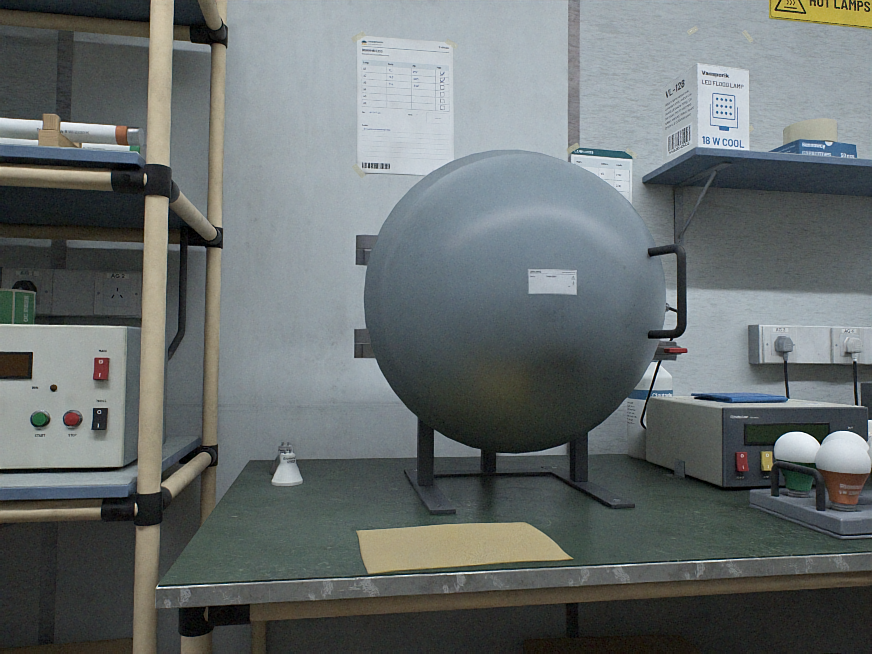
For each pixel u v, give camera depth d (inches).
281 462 40.49
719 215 58.22
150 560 31.19
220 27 46.81
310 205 52.02
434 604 25.53
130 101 49.94
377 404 52.38
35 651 41.19
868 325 60.47
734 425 39.81
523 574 25.12
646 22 57.65
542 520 32.32
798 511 32.01
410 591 24.35
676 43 58.08
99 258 49.16
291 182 51.82
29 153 30.60
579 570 25.51
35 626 47.53
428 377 33.19
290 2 52.31
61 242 48.71
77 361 33.53
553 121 55.82
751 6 59.52
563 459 51.08
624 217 32.62
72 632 47.94
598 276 30.41
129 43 50.07
